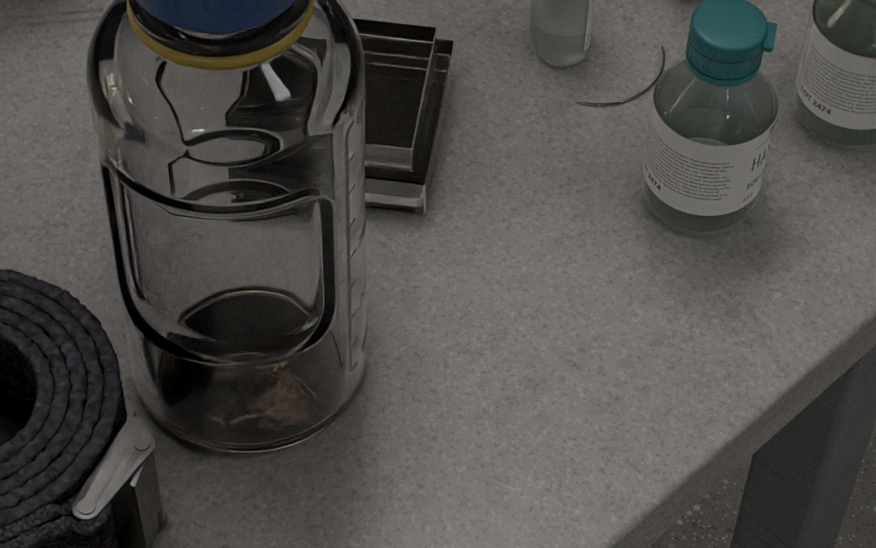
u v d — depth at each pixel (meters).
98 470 0.651
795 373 0.736
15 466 0.646
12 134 0.800
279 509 0.698
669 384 0.732
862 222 0.779
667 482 0.707
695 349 0.741
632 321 0.749
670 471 0.709
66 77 0.819
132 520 0.692
